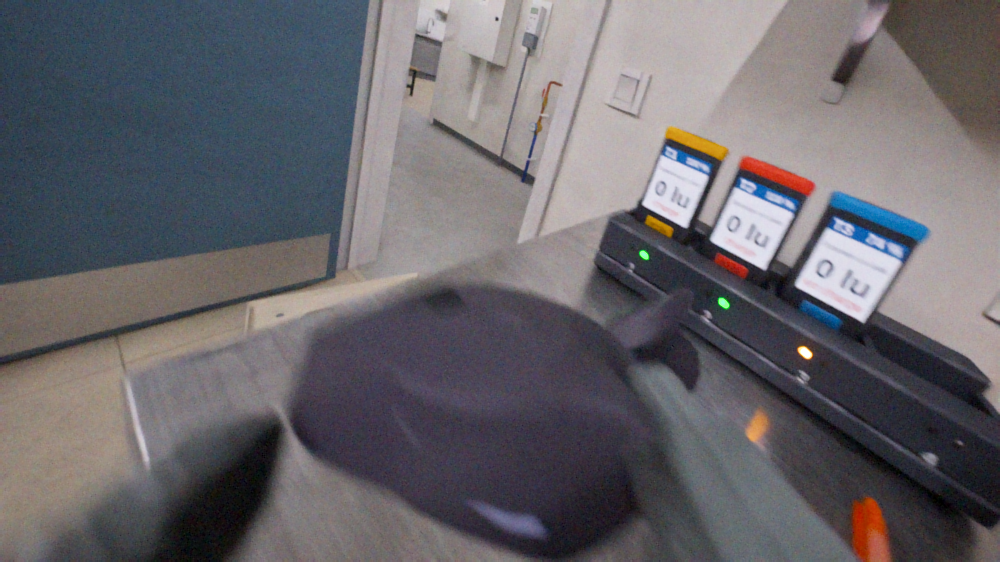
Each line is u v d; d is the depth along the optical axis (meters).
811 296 0.288
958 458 0.215
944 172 0.375
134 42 0.668
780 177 0.294
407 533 0.123
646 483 0.070
